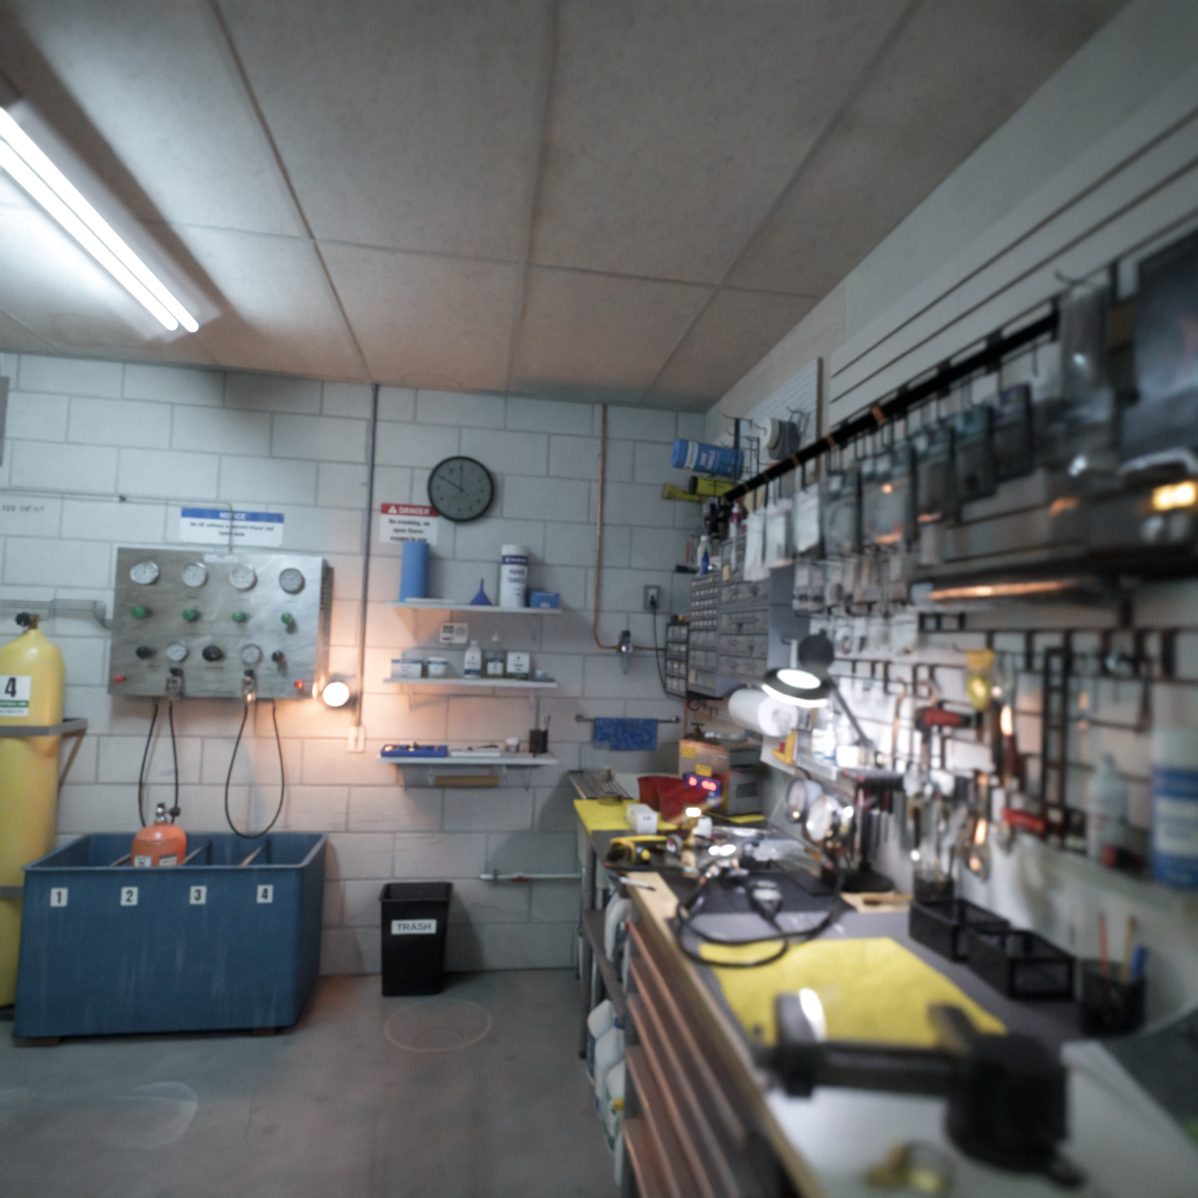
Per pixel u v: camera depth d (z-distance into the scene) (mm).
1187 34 1174
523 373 3233
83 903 2717
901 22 1349
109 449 3264
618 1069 2289
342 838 3352
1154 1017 1155
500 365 3147
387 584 3427
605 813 2630
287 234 2161
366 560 3398
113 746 3218
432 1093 2502
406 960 3156
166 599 3162
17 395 3215
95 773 3205
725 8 1336
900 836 1859
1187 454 938
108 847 3158
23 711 2924
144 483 3282
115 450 3268
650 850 2025
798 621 2289
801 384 2522
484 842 3449
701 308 2534
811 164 1760
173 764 3253
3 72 1559
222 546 3323
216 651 3123
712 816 2654
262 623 3219
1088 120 1365
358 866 3358
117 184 1944
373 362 3167
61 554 3217
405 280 2417
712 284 2367
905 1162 845
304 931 2919
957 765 1622
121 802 3216
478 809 3451
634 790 3475
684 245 2140
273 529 3354
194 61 1509
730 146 1707
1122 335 1247
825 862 1788
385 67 1506
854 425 1500
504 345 2929
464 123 1663
